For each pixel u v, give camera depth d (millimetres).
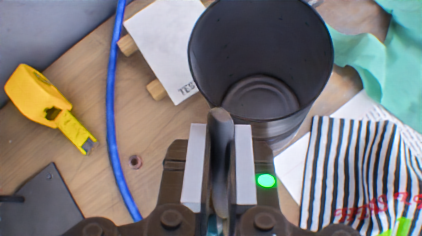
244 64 400
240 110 434
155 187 433
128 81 466
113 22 489
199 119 442
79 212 434
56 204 441
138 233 86
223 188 125
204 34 273
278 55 367
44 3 398
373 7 439
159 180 434
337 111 418
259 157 110
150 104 455
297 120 269
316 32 258
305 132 421
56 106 434
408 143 397
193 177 97
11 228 444
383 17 434
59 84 482
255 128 259
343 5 445
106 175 445
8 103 491
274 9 276
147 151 444
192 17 449
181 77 435
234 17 287
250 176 97
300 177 410
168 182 101
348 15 442
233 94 439
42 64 495
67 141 463
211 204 420
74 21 465
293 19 276
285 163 416
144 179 437
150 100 456
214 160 116
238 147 108
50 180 448
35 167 463
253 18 296
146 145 445
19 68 415
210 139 112
